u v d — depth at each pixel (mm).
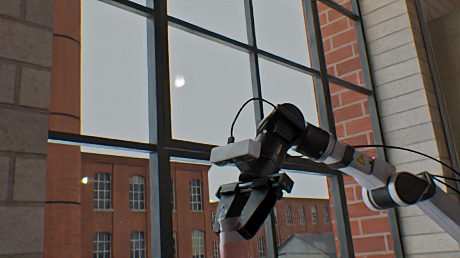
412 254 1797
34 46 728
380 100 2001
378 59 2042
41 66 728
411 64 1936
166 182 1096
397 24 2011
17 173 657
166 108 1158
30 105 698
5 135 660
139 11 1195
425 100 1870
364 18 2126
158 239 1044
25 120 686
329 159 866
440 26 2064
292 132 811
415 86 1908
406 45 1966
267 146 787
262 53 1521
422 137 1851
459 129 1933
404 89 1937
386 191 874
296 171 1484
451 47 2015
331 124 1695
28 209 655
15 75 694
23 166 666
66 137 954
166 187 1092
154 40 1192
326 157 851
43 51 737
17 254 628
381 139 1947
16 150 665
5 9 711
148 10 1213
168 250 1048
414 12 2052
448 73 2004
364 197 926
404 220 1841
